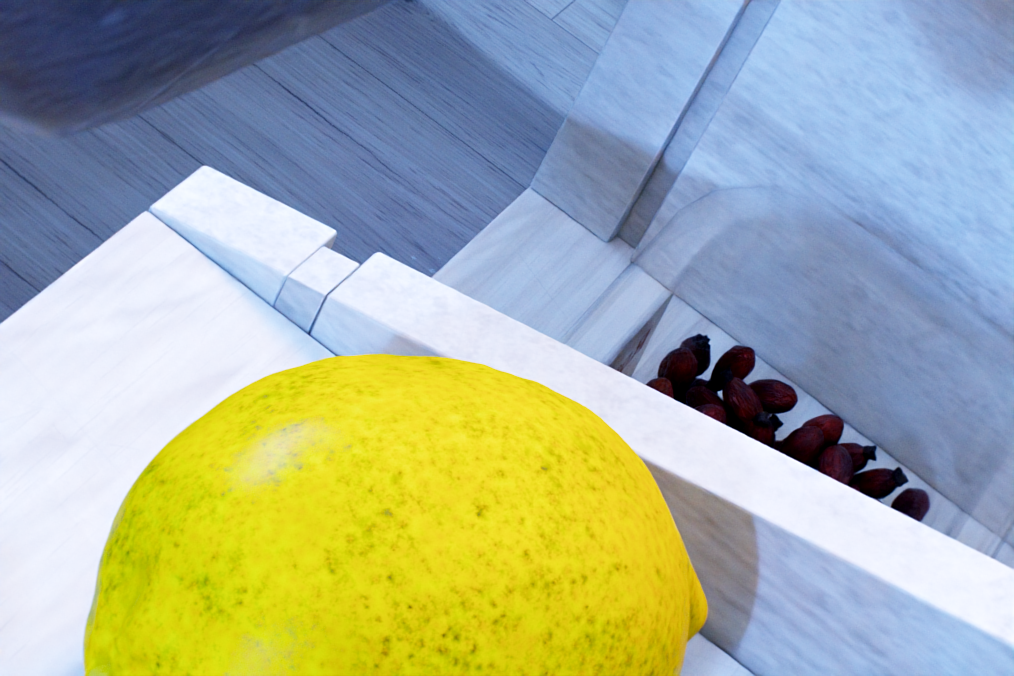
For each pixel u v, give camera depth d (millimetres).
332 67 1977
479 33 2071
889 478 720
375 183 1908
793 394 724
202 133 1875
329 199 1878
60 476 422
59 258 1742
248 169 1868
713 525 440
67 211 1773
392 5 2054
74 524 417
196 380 448
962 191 707
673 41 732
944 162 706
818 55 709
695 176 752
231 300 463
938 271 724
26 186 1774
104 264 458
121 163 1824
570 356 458
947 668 429
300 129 1917
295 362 459
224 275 467
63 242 1753
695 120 749
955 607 424
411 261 1867
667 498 442
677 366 713
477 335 458
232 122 1894
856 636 435
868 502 441
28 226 1750
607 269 774
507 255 762
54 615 404
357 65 1989
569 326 752
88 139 1827
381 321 457
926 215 717
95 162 1815
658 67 739
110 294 453
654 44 736
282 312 467
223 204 475
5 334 438
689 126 751
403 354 457
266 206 477
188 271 464
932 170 709
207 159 1859
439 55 2034
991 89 686
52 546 412
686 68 734
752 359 724
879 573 427
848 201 728
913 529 437
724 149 742
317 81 1960
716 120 738
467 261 754
